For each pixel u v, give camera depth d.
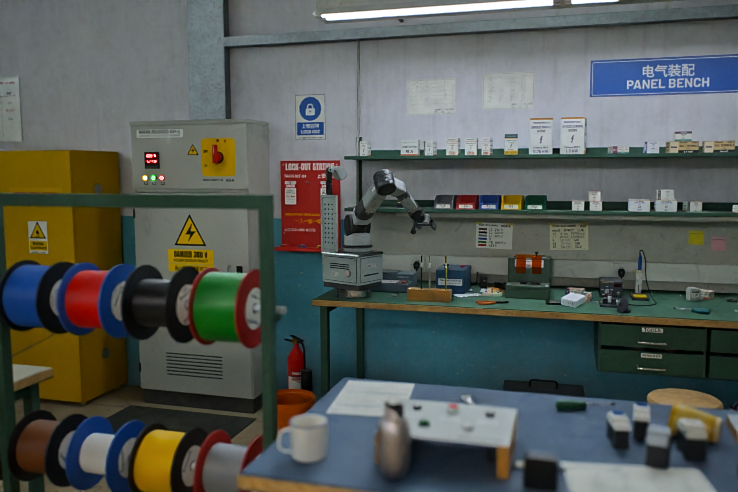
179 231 4.298
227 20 4.399
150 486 2.060
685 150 3.519
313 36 4.194
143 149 4.312
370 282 3.595
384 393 2.067
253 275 1.978
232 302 1.905
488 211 3.780
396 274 3.890
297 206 4.391
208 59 4.403
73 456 2.126
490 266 4.013
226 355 4.296
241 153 4.127
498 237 4.017
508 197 3.920
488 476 1.506
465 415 1.670
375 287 3.641
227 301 1.910
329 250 3.622
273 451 1.644
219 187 4.192
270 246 1.905
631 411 1.909
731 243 3.676
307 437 1.569
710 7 3.579
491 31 3.918
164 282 2.046
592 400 2.001
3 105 4.964
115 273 2.072
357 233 3.583
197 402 4.425
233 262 4.216
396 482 1.479
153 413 4.327
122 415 4.293
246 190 4.163
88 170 4.427
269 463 1.577
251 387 4.272
